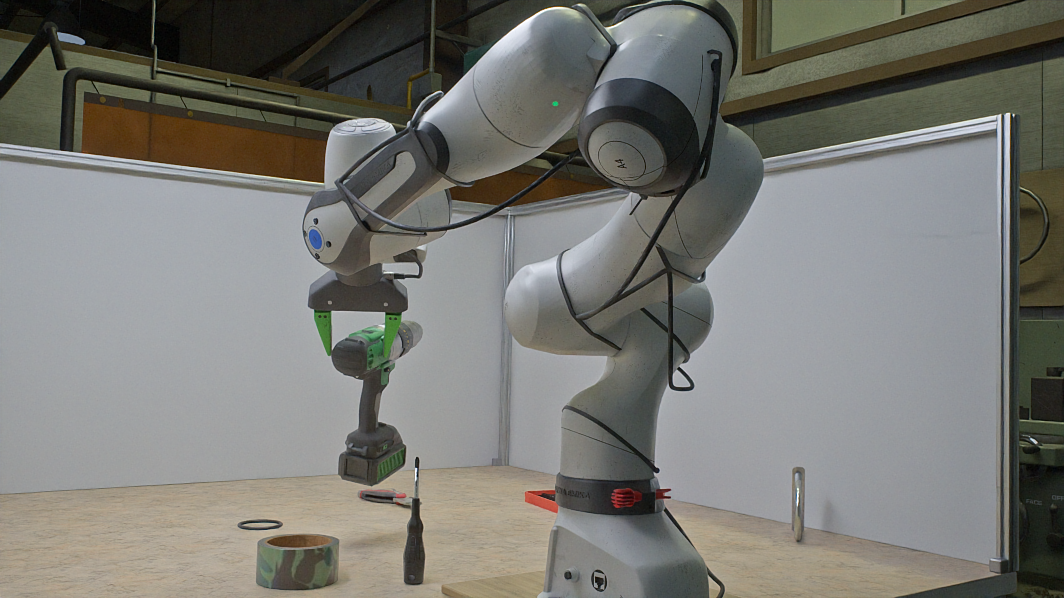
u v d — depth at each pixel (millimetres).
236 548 1367
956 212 1450
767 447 1727
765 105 4068
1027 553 2386
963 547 1416
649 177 818
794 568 1330
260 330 2064
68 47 4680
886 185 1551
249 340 2050
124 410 1902
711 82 833
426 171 953
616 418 1071
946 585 1253
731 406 1802
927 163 1493
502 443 2391
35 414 1812
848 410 1590
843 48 3832
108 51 4790
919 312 1492
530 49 861
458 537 1486
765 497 1725
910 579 1282
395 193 983
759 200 1770
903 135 1508
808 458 1652
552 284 1052
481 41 5905
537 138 922
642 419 1082
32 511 1613
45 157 1814
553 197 4691
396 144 968
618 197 2096
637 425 1078
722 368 1825
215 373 2007
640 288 971
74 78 2451
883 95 3675
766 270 1748
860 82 3701
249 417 2046
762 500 1730
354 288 1264
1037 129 3204
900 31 3629
